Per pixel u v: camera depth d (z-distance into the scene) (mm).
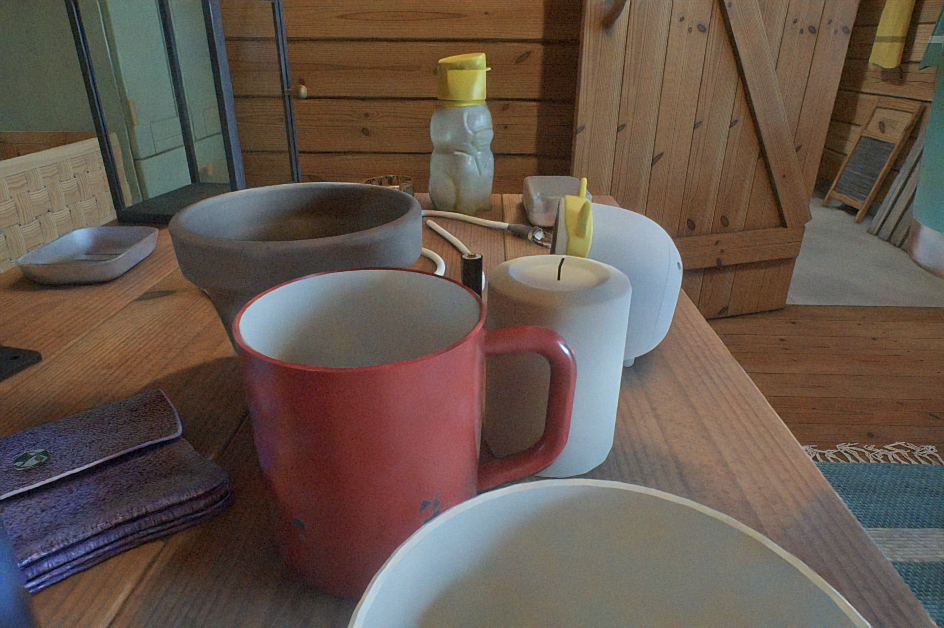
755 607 111
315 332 232
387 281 233
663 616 127
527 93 1840
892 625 196
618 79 1540
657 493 117
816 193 3615
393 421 170
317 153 1953
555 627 136
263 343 210
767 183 1818
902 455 1338
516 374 245
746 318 1993
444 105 605
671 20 1522
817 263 2477
